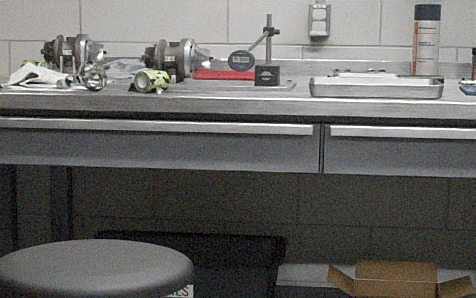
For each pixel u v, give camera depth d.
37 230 2.963
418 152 2.054
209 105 2.057
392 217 2.829
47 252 1.777
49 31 2.843
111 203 2.920
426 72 2.526
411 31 2.724
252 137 2.089
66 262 1.709
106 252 1.779
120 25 2.815
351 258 2.867
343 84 2.059
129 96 2.073
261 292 2.348
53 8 2.829
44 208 2.947
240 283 2.347
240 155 2.100
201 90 2.214
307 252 2.878
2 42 2.865
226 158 2.105
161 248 1.818
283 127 2.051
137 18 2.806
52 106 2.097
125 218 2.924
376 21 2.730
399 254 2.848
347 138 2.066
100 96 2.080
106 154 2.134
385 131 2.028
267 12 2.760
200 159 2.112
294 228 2.869
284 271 2.898
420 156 2.056
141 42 2.818
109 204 2.921
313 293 2.784
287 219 2.867
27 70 2.288
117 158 2.133
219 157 2.106
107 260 1.724
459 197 2.796
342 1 2.730
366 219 2.839
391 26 2.728
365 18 2.732
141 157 2.126
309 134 2.048
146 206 2.909
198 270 2.349
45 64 2.498
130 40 2.820
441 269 2.842
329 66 2.740
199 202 2.888
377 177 2.812
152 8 2.795
